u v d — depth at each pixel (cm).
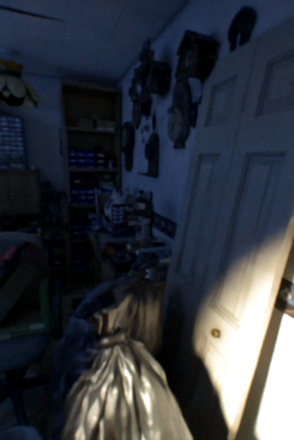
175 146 148.6
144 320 96.6
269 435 95.6
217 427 87.4
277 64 78.2
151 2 131.2
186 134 136.3
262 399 97.9
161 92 162.4
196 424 98.7
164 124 165.4
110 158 283.4
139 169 218.0
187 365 107.5
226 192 93.4
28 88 195.4
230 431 82.1
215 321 93.1
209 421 93.0
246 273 82.0
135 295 97.1
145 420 56.5
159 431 55.2
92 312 61.8
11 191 239.3
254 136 82.7
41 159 269.1
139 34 164.6
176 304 122.8
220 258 93.5
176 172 153.7
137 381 58.9
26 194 244.9
